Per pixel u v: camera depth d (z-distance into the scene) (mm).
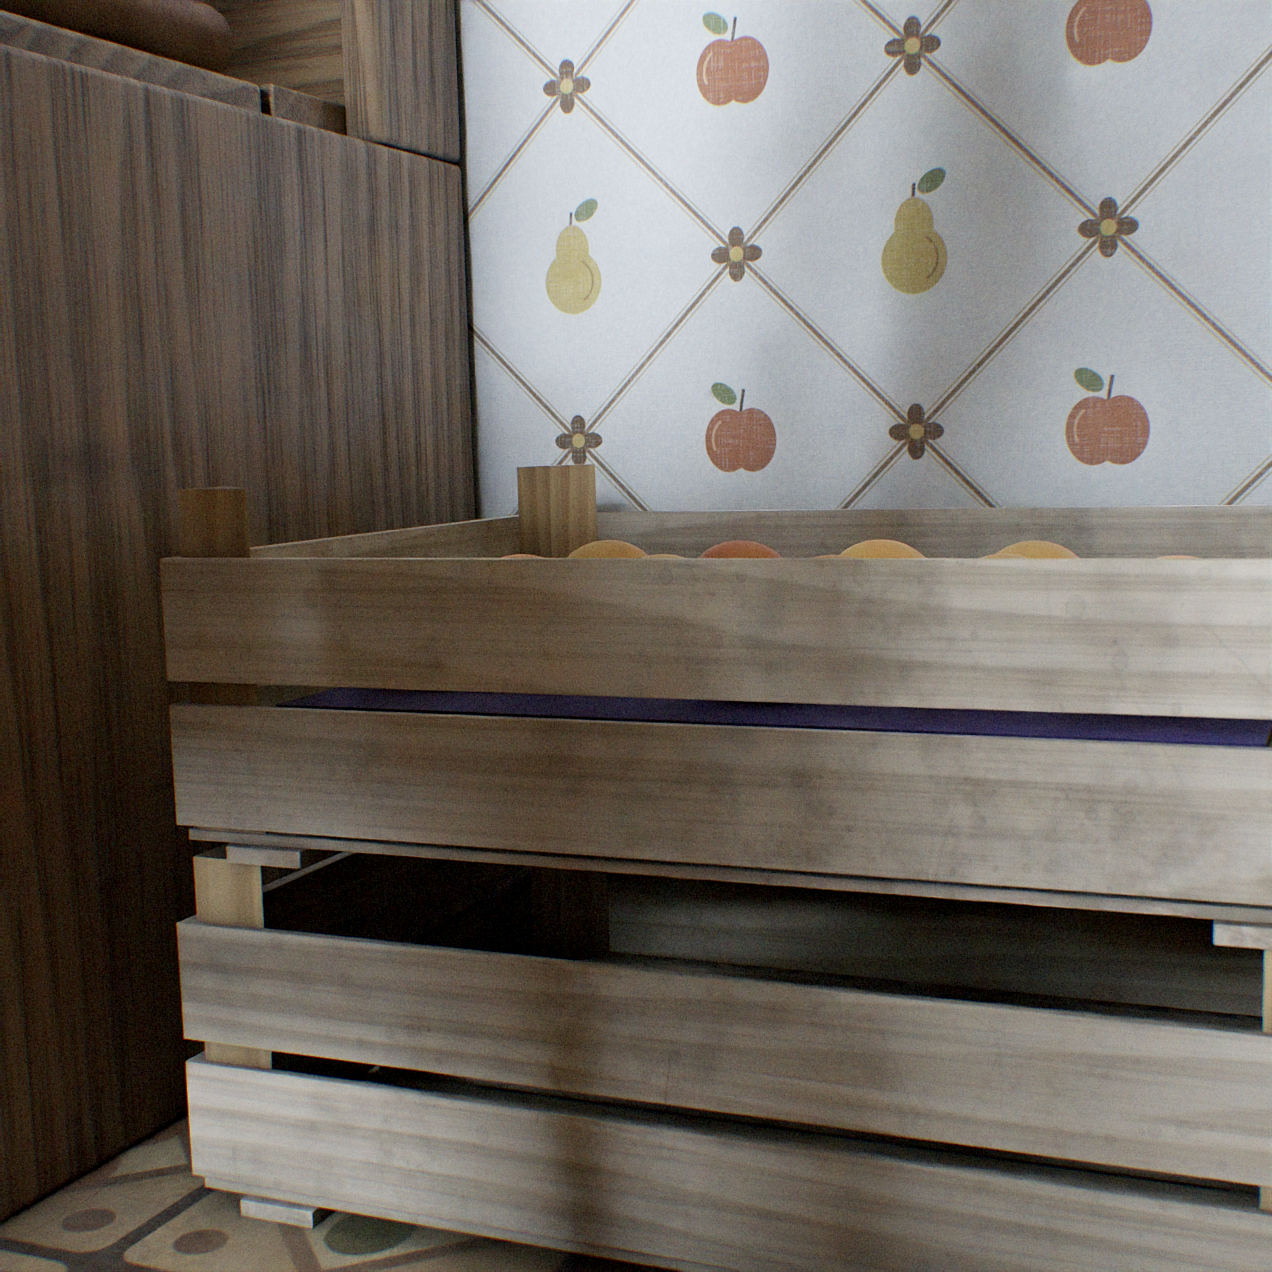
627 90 848
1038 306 783
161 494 669
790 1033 511
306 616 560
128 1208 610
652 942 845
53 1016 620
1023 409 792
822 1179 512
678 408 858
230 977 590
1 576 592
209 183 693
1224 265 750
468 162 887
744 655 503
